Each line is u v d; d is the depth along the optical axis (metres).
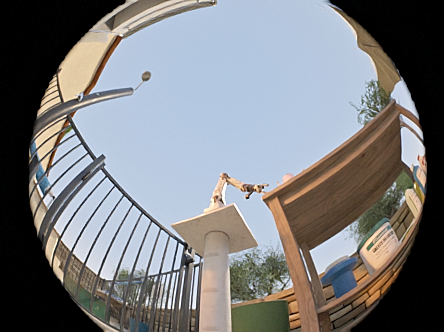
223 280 0.534
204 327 0.342
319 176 0.673
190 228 0.750
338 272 0.374
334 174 0.623
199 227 0.746
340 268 0.373
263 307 0.543
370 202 0.775
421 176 0.216
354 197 0.793
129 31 0.363
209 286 0.502
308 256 0.852
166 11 0.327
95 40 0.253
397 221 0.591
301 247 0.940
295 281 0.383
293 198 0.690
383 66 1.059
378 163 0.677
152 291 1.502
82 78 2.090
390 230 0.324
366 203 0.800
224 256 0.644
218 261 0.608
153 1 0.224
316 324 0.210
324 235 0.902
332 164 0.663
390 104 0.482
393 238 0.285
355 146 0.617
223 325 0.353
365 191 0.777
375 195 0.769
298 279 0.383
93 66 2.134
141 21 0.326
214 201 0.970
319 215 0.839
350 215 0.850
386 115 0.519
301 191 0.687
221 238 0.726
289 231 0.553
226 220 0.725
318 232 0.921
